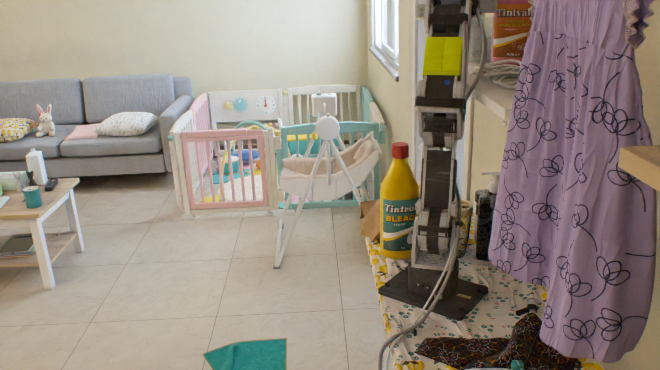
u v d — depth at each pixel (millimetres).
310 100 5097
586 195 570
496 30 1254
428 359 949
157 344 2557
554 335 629
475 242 1353
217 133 3707
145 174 4839
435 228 1071
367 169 3130
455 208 1084
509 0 1220
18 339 2624
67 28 4805
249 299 2892
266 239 3549
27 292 3031
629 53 525
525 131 744
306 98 5090
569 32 643
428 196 1098
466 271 1223
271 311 2780
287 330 2626
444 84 1026
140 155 4354
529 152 744
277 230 3670
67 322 2747
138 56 4907
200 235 3640
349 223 3732
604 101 547
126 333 2645
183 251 3433
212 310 2807
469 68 1268
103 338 2613
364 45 4956
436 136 1061
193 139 3714
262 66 4980
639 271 564
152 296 2951
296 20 4862
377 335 2564
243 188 3846
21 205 2980
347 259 3261
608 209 558
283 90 5058
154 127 4587
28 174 3148
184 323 2708
